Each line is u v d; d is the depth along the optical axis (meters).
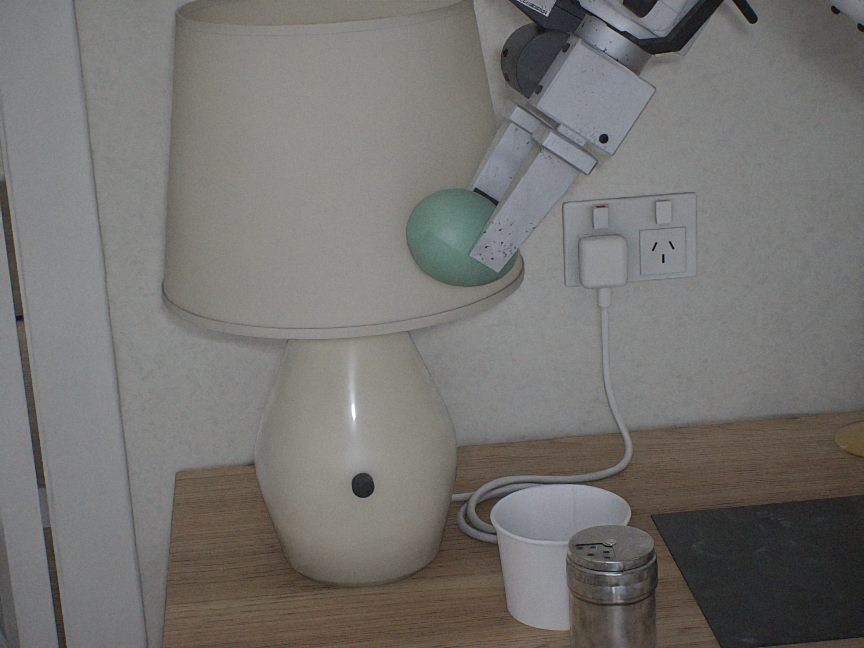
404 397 1.282
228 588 1.325
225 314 1.197
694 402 1.595
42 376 1.508
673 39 1.050
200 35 1.177
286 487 1.286
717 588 1.279
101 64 1.449
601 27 1.067
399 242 1.172
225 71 1.165
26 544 1.598
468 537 1.387
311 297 1.171
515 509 1.288
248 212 1.173
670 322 1.569
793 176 1.539
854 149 1.537
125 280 1.507
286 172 1.159
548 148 1.048
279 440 1.288
